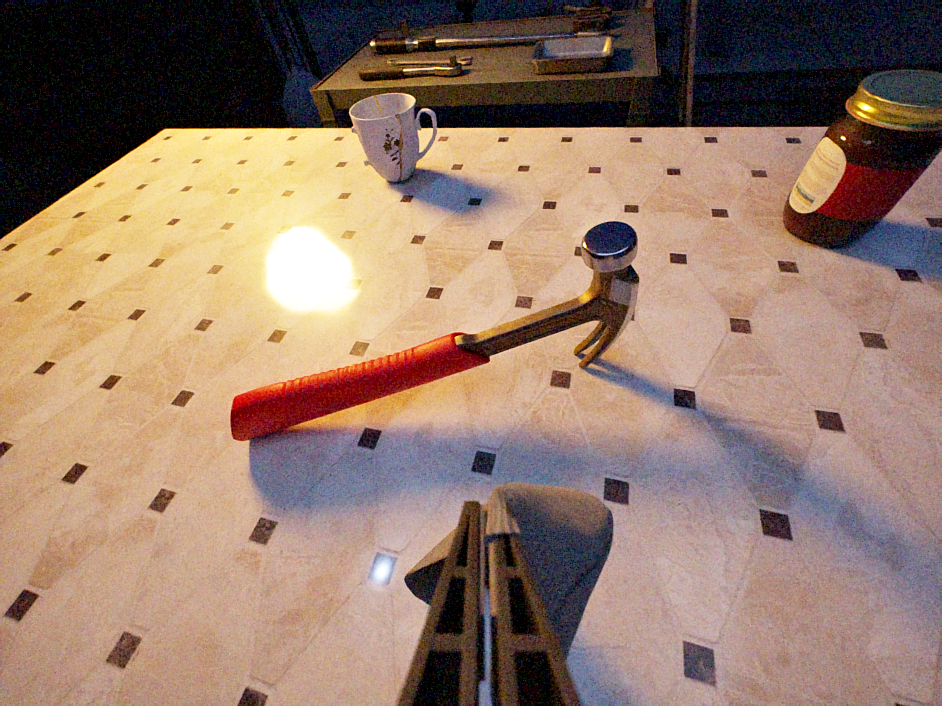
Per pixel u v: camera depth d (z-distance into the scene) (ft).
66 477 1.069
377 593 0.813
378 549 0.865
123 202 2.019
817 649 0.682
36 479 1.076
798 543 0.780
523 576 0.235
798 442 0.898
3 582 0.917
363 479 0.966
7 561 0.946
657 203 1.493
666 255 1.317
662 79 2.730
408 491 0.935
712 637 0.708
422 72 2.946
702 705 0.657
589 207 1.528
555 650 0.187
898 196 1.081
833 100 7.184
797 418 0.931
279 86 9.810
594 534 0.402
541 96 2.713
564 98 2.690
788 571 0.754
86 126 8.585
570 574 0.349
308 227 1.675
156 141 2.473
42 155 10.204
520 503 0.344
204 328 1.367
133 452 1.092
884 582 0.727
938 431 0.876
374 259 1.489
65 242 1.841
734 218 1.389
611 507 0.861
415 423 1.043
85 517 0.992
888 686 0.645
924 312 1.066
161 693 0.754
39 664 0.807
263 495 0.971
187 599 0.849
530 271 1.347
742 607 0.729
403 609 0.791
